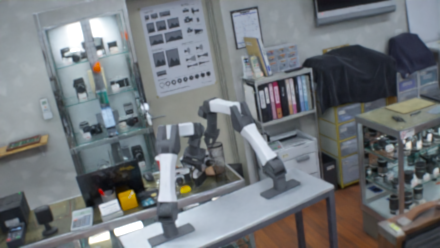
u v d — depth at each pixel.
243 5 3.390
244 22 3.417
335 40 3.755
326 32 3.705
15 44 2.883
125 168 2.094
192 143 2.012
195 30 3.571
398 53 3.780
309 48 3.686
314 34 3.669
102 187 2.103
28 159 3.111
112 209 2.018
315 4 3.511
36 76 2.990
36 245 1.888
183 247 1.641
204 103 2.167
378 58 3.583
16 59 2.911
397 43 3.800
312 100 3.824
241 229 1.707
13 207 2.025
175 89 3.640
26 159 3.106
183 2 3.477
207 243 1.644
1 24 2.816
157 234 1.771
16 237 1.870
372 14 3.724
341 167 3.676
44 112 3.049
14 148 2.865
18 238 1.867
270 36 3.535
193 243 1.657
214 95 3.773
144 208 2.062
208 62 3.679
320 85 3.380
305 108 3.431
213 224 1.772
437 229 0.928
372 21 3.842
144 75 3.521
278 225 3.397
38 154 3.129
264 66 3.289
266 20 3.488
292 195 1.888
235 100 3.597
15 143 3.013
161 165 1.737
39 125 3.081
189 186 2.219
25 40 2.901
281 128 3.785
